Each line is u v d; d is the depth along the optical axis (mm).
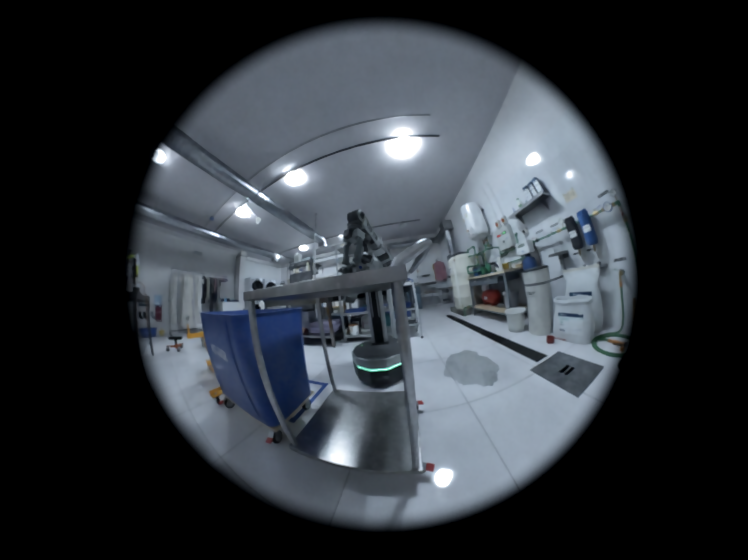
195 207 1082
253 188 1353
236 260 3586
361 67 414
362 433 323
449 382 712
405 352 225
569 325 427
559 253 643
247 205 1902
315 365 1192
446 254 4601
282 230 3317
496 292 1822
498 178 1390
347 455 214
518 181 1044
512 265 1593
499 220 1688
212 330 340
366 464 182
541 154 539
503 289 1873
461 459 177
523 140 652
